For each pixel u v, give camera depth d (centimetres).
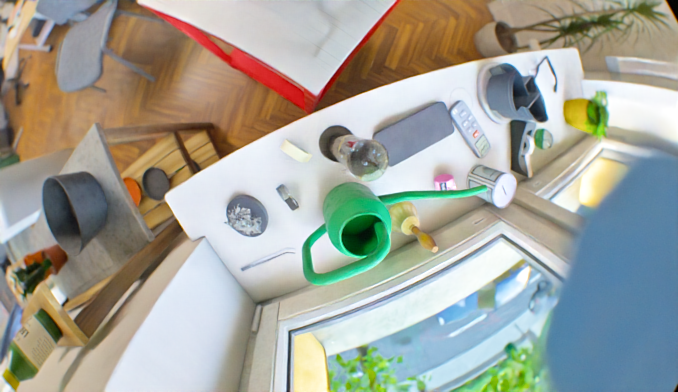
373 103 42.9
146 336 22.2
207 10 30.4
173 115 110.1
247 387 32.8
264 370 33.8
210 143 106.0
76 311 43.3
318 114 42.9
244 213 45.8
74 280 47.9
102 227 40.4
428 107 41.8
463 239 43.8
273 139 43.7
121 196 40.8
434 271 43.8
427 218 53.0
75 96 88.2
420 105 43.6
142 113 106.0
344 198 39.8
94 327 21.3
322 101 117.4
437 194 36.2
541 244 30.4
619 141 30.0
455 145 47.2
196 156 107.4
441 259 43.4
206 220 48.2
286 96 102.5
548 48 72.7
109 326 24.6
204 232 49.1
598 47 35.1
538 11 61.0
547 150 49.8
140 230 44.2
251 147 43.8
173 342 26.4
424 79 41.6
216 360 33.1
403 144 44.2
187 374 25.0
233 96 111.4
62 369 13.3
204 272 43.9
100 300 25.4
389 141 43.7
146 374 18.2
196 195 46.0
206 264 45.9
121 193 40.6
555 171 43.4
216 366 32.1
